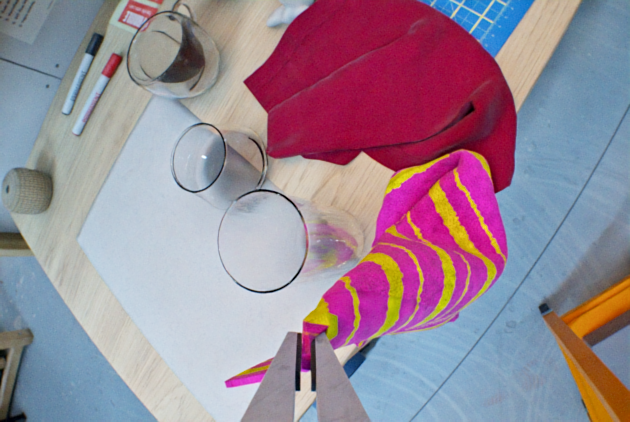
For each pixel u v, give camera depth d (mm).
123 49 542
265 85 441
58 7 519
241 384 183
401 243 292
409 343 1234
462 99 350
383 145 380
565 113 1091
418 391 1214
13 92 538
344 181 406
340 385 133
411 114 362
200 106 477
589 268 1049
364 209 397
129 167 517
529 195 1126
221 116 464
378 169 394
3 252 627
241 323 441
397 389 1238
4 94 526
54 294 1900
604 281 1030
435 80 357
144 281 497
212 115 469
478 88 327
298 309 417
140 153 511
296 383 145
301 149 400
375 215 393
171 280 480
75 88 565
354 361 1088
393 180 372
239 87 458
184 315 471
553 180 1101
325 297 196
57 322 1886
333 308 189
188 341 467
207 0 487
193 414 462
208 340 456
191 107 482
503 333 1132
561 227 1087
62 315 1868
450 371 1182
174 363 475
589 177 1060
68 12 539
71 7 538
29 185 540
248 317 438
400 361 1241
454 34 355
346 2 400
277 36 443
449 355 1187
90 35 580
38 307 1964
